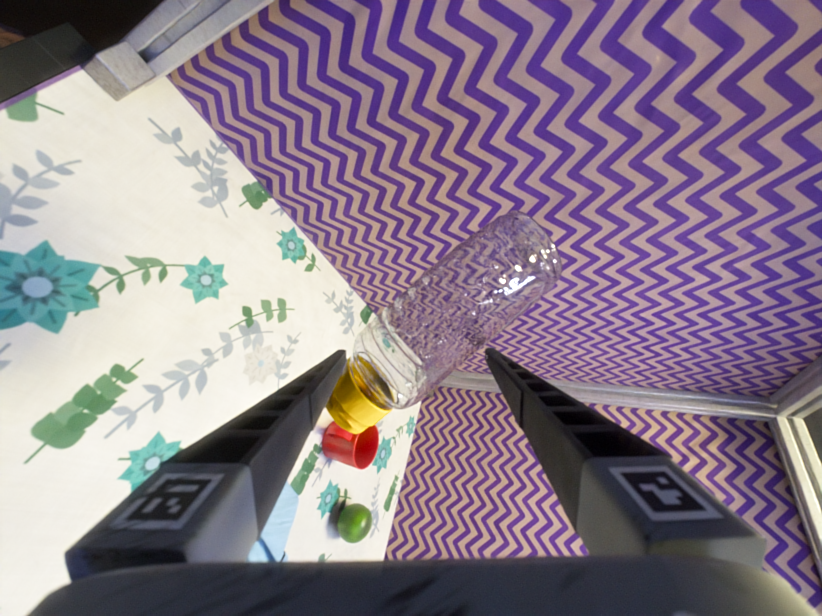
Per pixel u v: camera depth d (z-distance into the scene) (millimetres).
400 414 853
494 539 698
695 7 225
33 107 276
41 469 273
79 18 683
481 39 273
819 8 209
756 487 589
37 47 280
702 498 63
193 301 395
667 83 265
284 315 521
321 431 586
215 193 424
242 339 452
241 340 451
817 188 300
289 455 99
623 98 283
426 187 420
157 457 353
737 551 55
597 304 529
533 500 714
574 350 673
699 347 556
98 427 309
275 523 459
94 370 309
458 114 331
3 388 256
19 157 268
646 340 578
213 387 413
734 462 622
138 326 343
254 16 302
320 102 358
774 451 609
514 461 777
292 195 496
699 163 310
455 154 370
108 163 323
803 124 263
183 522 59
